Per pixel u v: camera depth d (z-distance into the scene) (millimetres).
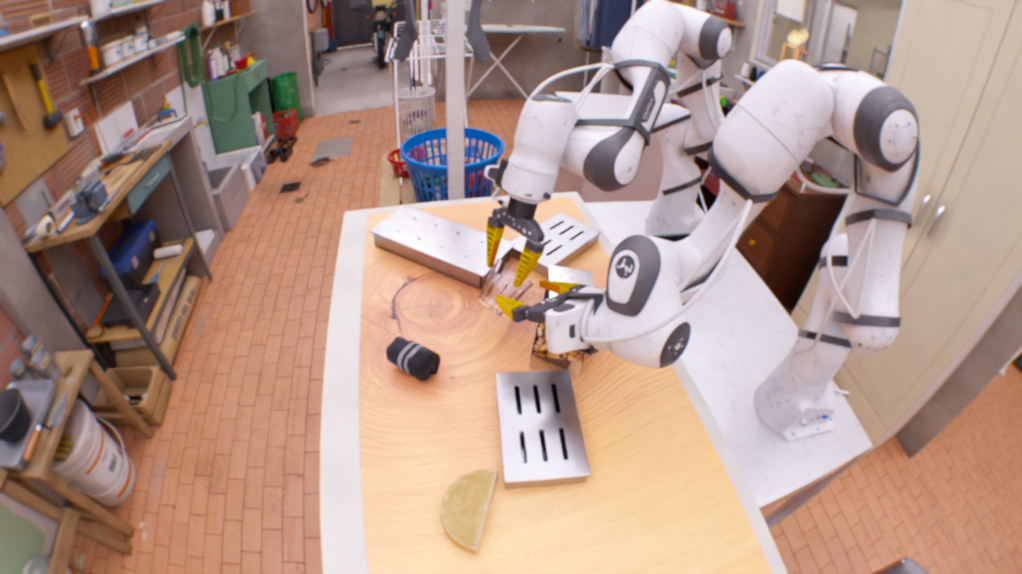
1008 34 491
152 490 1142
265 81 3182
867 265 461
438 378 785
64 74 1054
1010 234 638
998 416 1347
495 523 581
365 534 550
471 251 987
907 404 1077
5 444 645
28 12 742
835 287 500
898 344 1140
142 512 1059
